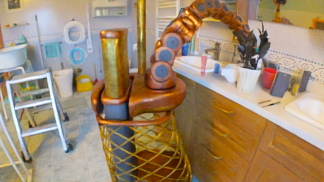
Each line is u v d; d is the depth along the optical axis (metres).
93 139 1.754
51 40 2.595
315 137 0.469
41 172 1.270
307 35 0.807
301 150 0.541
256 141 0.726
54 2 2.376
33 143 1.597
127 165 0.935
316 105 0.700
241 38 0.780
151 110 0.802
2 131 1.712
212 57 1.454
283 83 0.727
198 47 1.686
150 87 0.825
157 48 0.762
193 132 1.174
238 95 0.773
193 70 1.122
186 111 1.215
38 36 2.395
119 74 0.729
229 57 1.372
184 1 1.729
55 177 1.247
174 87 0.849
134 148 1.034
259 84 0.924
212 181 1.075
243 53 0.782
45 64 2.689
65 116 1.993
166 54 0.765
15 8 2.077
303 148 0.528
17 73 2.472
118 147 0.805
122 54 0.719
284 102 0.713
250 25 1.141
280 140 0.618
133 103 0.754
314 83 0.817
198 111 1.087
